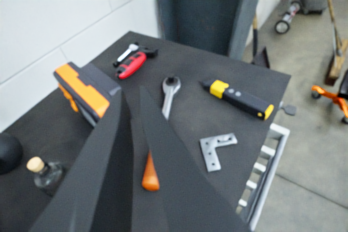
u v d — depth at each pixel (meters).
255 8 0.780
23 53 0.501
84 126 0.424
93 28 0.634
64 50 0.585
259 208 0.391
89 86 0.342
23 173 0.369
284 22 2.202
